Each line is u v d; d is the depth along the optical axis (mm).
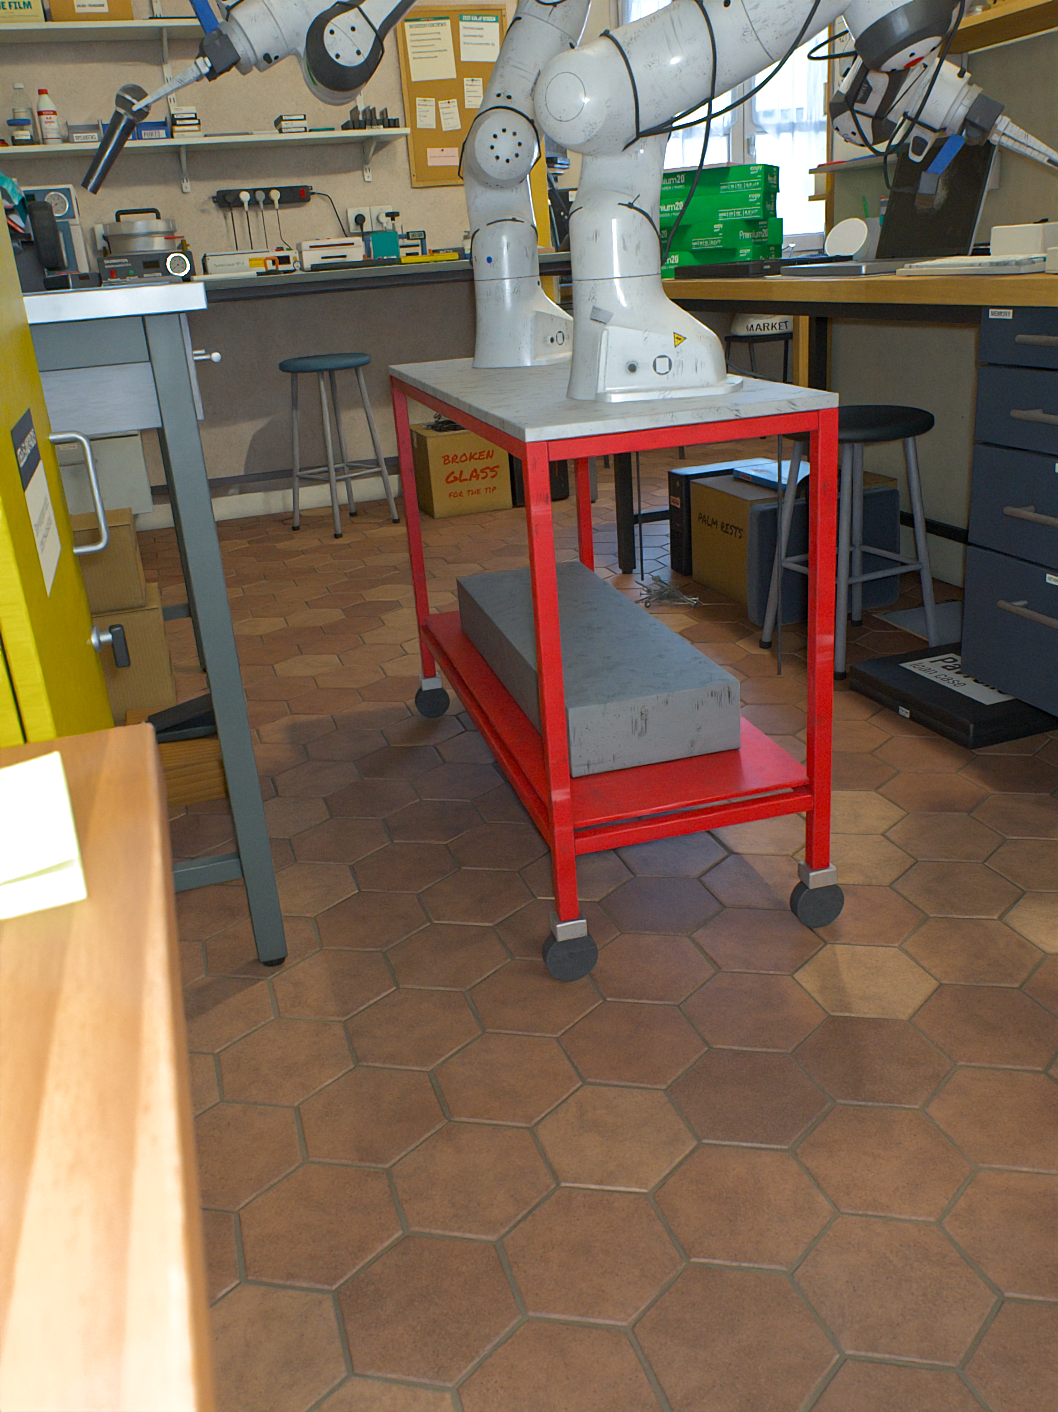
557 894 1481
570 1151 1234
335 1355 1023
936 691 2223
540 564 1325
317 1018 1490
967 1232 1097
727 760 1599
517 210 1949
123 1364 164
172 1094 219
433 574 3564
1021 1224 1101
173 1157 203
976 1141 1205
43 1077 226
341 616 3202
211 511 1386
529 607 2003
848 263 2223
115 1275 179
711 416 1319
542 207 4600
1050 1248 1073
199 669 2858
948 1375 962
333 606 3304
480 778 2137
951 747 2111
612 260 1406
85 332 1288
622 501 3313
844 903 1649
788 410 1340
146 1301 174
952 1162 1180
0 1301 176
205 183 4224
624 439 1303
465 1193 1189
